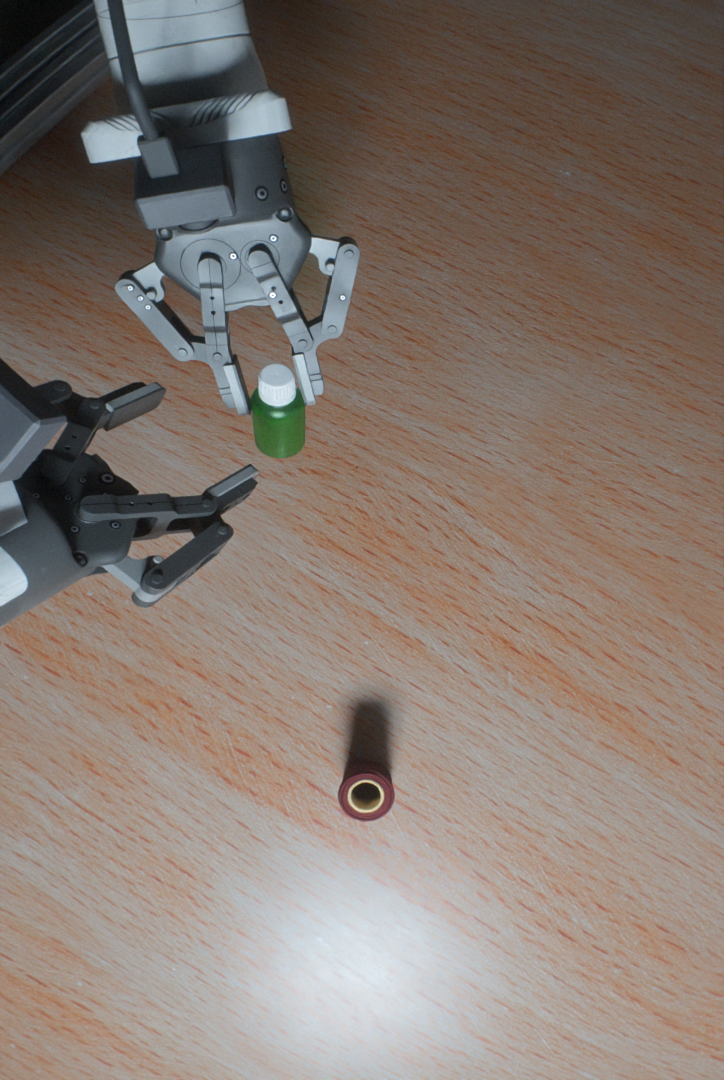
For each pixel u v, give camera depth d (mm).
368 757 721
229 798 711
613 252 850
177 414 800
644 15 936
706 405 808
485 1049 661
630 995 673
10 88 851
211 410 802
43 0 1841
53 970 673
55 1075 648
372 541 770
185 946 681
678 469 791
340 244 478
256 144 426
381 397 807
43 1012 663
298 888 694
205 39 394
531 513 779
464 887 695
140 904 689
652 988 675
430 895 694
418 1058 659
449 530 774
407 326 827
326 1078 654
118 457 788
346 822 708
